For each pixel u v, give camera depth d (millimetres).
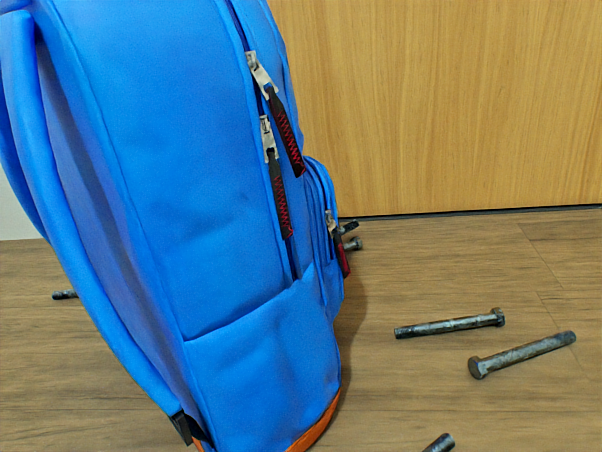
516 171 709
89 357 543
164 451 414
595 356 455
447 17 611
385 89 667
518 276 587
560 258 612
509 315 523
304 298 346
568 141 677
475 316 505
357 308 567
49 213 241
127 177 239
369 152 718
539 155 692
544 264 604
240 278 290
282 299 326
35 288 703
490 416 407
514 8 597
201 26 242
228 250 279
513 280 581
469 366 451
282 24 636
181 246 264
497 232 692
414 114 681
